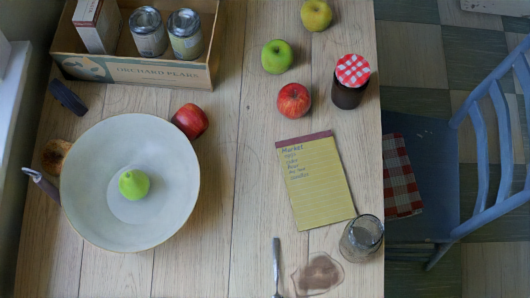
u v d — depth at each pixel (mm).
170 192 1197
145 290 1126
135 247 1092
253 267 1145
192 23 1246
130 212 1186
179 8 1380
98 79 1300
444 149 1567
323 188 1201
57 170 1204
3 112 1069
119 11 1332
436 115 2104
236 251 1158
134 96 1302
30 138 1297
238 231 1175
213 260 1151
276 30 1367
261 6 1396
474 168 2017
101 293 1123
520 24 2276
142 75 1259
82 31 1201
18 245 1223
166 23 1243
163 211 1182
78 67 1254
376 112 1278
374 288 1122
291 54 1275
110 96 1304
